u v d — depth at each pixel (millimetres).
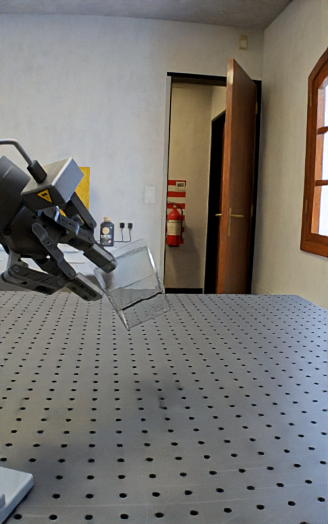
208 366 613
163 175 3242
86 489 326
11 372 551
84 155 3155
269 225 3111
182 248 5175
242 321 854
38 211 418
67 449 383
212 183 5031
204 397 511
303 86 2515
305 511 305
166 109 3174
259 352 673
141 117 3167
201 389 536
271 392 525
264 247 3209
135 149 3195
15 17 2939
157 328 786
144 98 3149
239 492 330
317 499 319
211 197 5053
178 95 4914
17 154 3091
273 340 736
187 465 367
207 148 5045
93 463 363
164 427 434
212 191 5044
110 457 374
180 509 308
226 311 930
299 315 914
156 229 3300
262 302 1029
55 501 308
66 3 2794
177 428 432
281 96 2868
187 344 702
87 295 468
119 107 3136
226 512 311
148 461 371
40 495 314
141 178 3232
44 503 305
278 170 2942
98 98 3107
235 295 1099
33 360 599
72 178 393
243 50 3184
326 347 703
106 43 3054
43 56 3010
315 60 2340
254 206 3364
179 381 555
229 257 2911
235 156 2841
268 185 3136
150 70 3123
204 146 5037
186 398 503
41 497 312
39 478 335
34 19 2959
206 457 385
